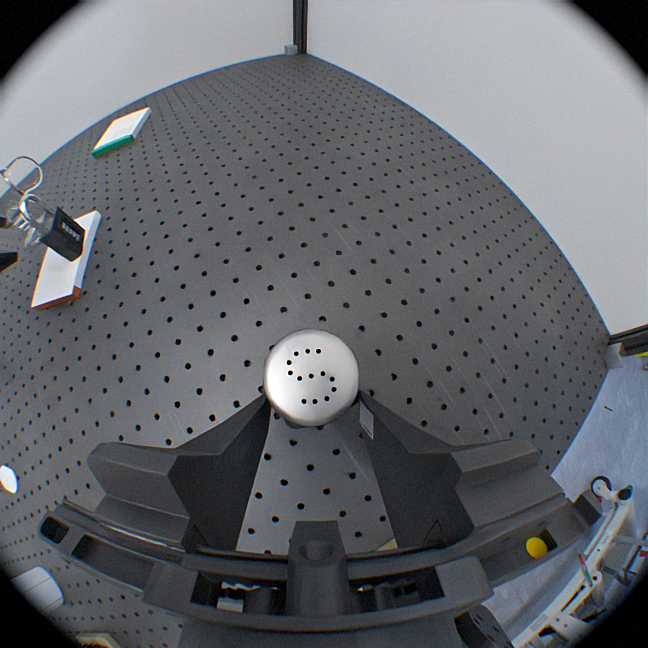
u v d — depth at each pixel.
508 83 0.184
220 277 0.214
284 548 0.149
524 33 0.114
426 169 0.281
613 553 0.476
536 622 0.371
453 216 0.257
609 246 0.190
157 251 0.219
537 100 0.170
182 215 0.234
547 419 0.191
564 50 0.094
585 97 0.115
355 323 0.209
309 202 0.246
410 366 0.201
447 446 0.066
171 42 0.268
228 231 0.230
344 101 0.331
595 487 0.763
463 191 0.275
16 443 0.137
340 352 0.095
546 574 0.639
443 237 0.245
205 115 0.305
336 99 0.333
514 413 0.192
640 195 0.121
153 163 0.263
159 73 0.320
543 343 0.217
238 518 0.070
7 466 0.124
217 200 0.242
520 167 0.256
